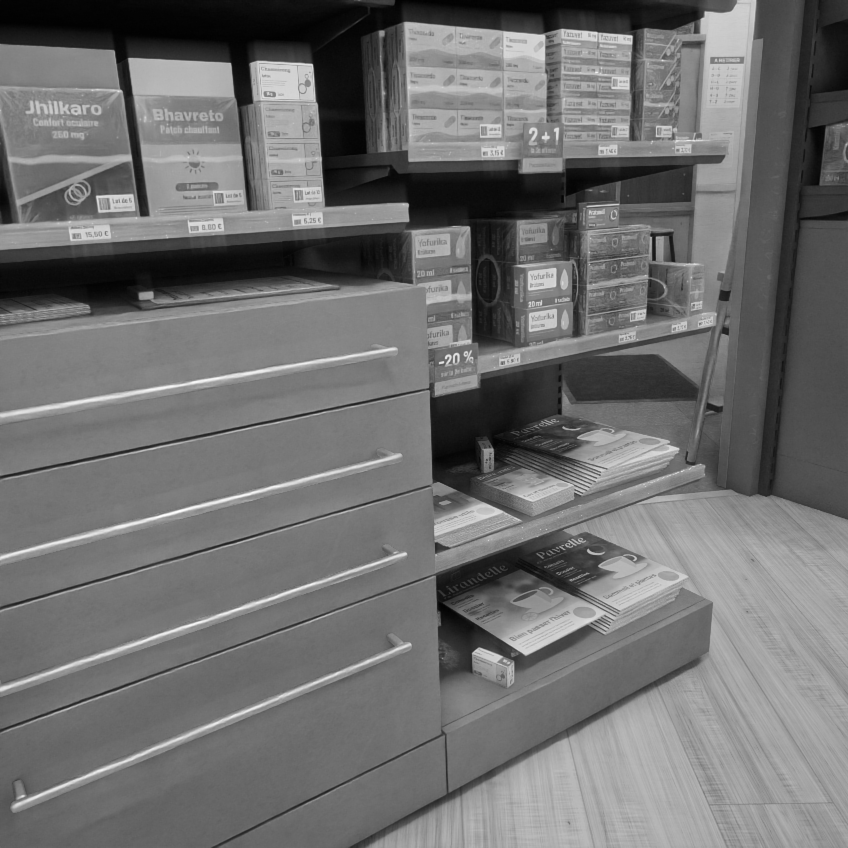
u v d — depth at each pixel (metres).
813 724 1.344
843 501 2.113
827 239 2.012
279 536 0.926
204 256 1.212
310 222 0.902
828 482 2.138
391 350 0.907
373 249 1.092
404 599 1.056
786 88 1.964
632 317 1.271
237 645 0.932
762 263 2.109
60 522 0.782
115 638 0.841
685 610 1.462
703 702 1.410
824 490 2.152
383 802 1.120
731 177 4.846
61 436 0.764
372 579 1.018
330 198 1.307
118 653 0.803
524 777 1.249
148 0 0.892
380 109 1.011
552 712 1.290
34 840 0.841
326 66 1.252
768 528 2.080
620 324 1.261
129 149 0.796
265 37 1.140
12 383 0.729
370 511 0.992
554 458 1.448
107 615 0.830
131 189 0.805
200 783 0.942
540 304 1.159
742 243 2.145
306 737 1.016
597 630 1.403
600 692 1.352
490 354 1.141
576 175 1.554
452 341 1.080
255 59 1.188
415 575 1.058
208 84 0.868
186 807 0.938
